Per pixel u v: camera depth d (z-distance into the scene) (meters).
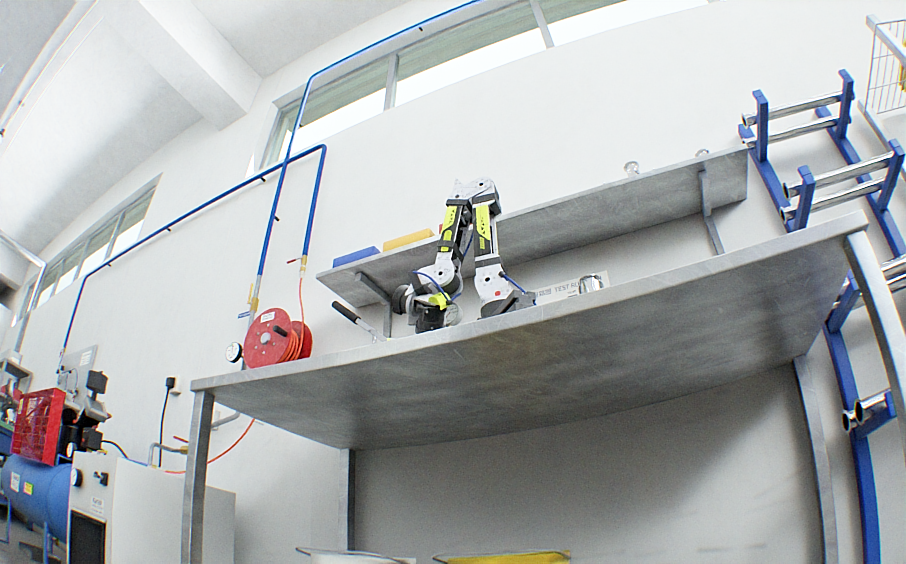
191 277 2.504
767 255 0.616
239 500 1.601
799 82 1.420
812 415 0.909
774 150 1.359
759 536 0.868
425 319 1.069
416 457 1.411
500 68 2.182
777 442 0.970
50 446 1.410
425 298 1.082
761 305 0.740
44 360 3.309
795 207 1.112
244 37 3.156
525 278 1.566
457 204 1.174
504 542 1.164
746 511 0.922
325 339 1.813
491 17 2.660
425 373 0.903
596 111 1.789
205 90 3.032
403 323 1.690
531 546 1.127
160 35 2.587
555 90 1.946
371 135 2.349
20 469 1.480
